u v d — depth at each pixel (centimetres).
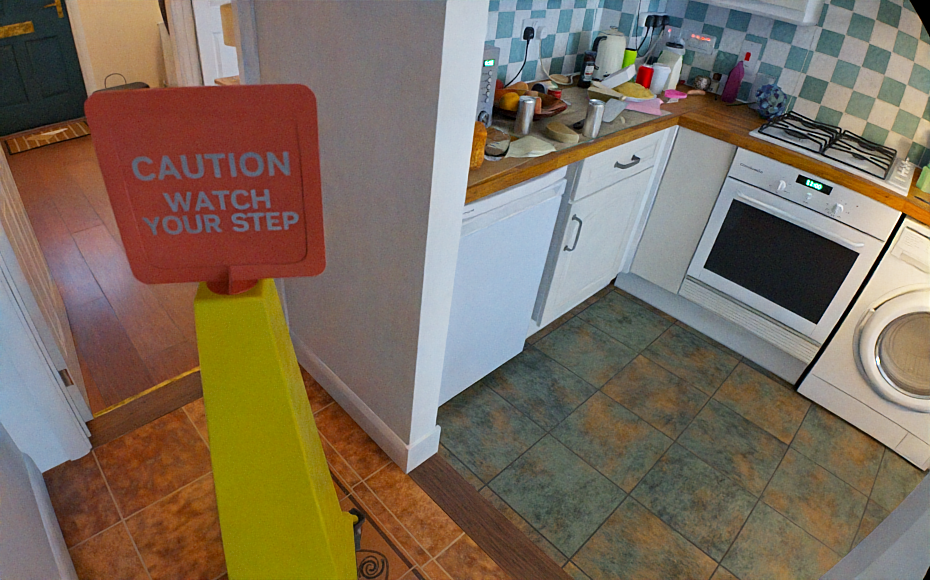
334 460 166.8
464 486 160.6
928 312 144.4
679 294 222.8
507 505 155.9
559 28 212.5
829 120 195.2
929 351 179.3
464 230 139.6
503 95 173.7
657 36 237.5
